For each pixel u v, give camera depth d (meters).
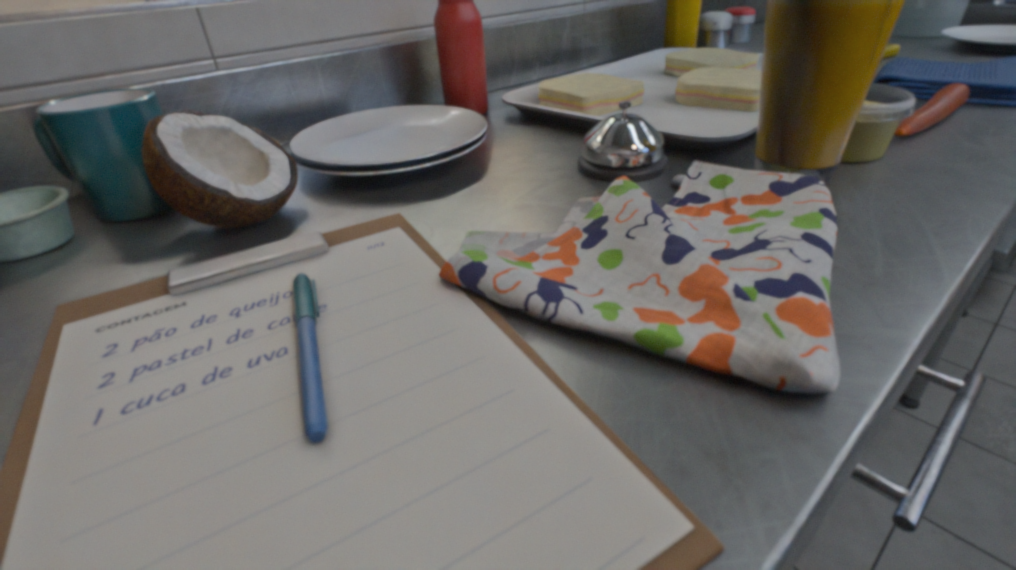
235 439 0.225
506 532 0.182
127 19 0.499
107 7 0.511
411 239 0.380
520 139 0.582
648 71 0.839
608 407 0.236
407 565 0.174
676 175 0.440
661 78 0.790
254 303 0.316
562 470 0.202
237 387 0.253
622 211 0.356
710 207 0.399
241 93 0.566
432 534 0.183
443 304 0.304
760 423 0.223
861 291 0.301
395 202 0.450
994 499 1.136
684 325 0.262
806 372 0.221
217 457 0.217
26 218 0.380
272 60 0.590
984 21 1.114
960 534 1.074
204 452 0.220
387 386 0.248
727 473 0.203
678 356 0.250
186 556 0.181
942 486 1.169
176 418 0.237
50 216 0.396
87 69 0.493
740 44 1.031
